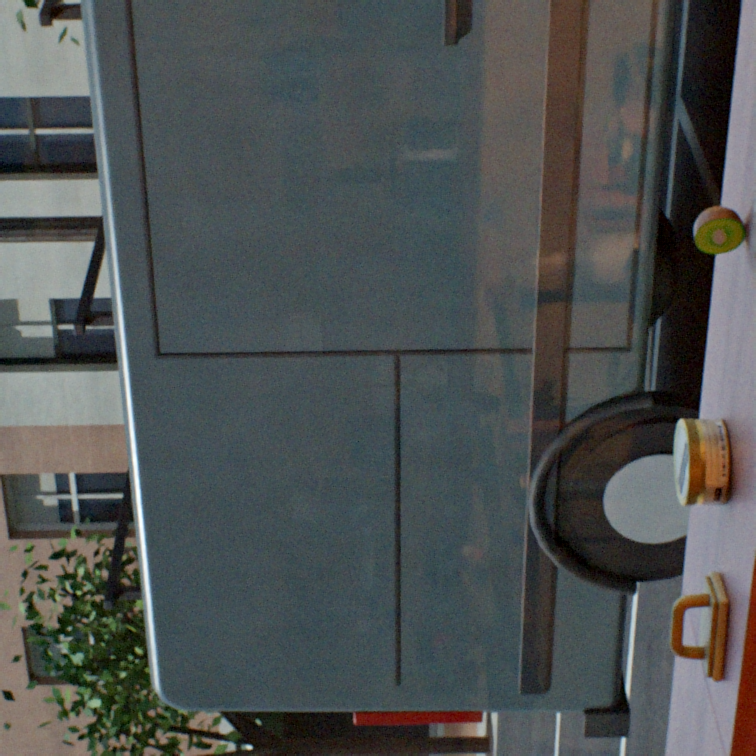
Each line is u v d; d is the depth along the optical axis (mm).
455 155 6239
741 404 1994
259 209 6339
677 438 2131
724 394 2087
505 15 5976
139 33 5994
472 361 6677
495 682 7494
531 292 6527
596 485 6953
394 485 6962
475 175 6280
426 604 7274
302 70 6069
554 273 6470
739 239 1965
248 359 6661
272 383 6717
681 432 2104
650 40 6023
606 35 6017
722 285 2090
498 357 6669
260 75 6077
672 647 2134
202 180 6278
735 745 2079
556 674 7475
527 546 7109
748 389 1957
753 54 1911
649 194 6331
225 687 7491
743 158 1967
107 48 6020
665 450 6871
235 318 6569
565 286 6498
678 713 2428
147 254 6422
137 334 6599
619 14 5979
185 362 6665
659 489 6954
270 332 6602
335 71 6072
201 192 6302
